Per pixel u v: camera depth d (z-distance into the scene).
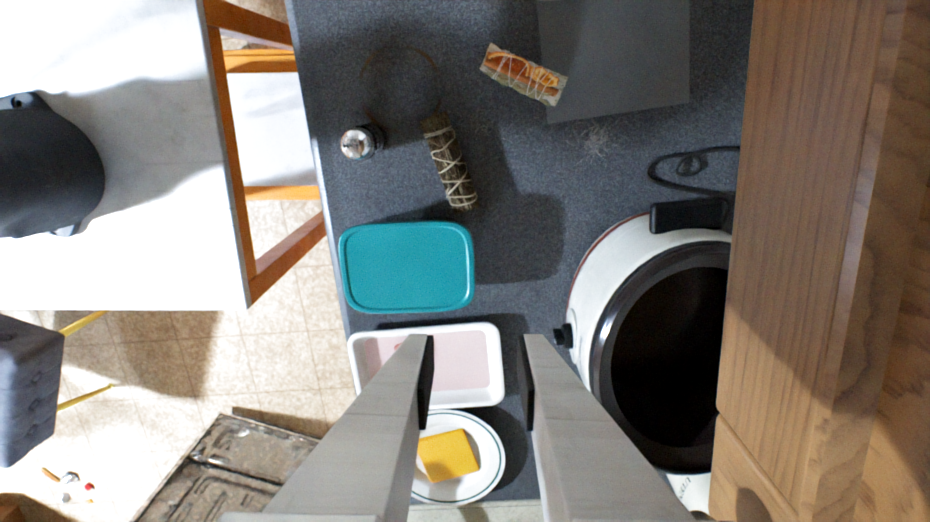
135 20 0.561
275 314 1.730
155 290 0.671
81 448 1.950
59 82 0.586
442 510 0.817
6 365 1.318
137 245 0.651
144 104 0.591
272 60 1.251
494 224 0.656
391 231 0.601
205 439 1.699
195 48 0.569
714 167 0.622
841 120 0.118
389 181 0.641
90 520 2.072
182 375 1.824
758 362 0.163
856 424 0.128
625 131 0.612
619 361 0.657
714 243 0.486
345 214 0.658
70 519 2.074
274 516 0.081
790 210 0.140
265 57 1.250
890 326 0.117
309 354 1.778
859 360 0.123
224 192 0.624
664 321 0.636
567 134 0.615
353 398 1.833
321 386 1.821
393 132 0.621
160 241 0.648
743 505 0.180
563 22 0.574
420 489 0.783
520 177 0.634
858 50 0.111
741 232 0.168
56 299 0.680
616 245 0.576
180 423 1.895
